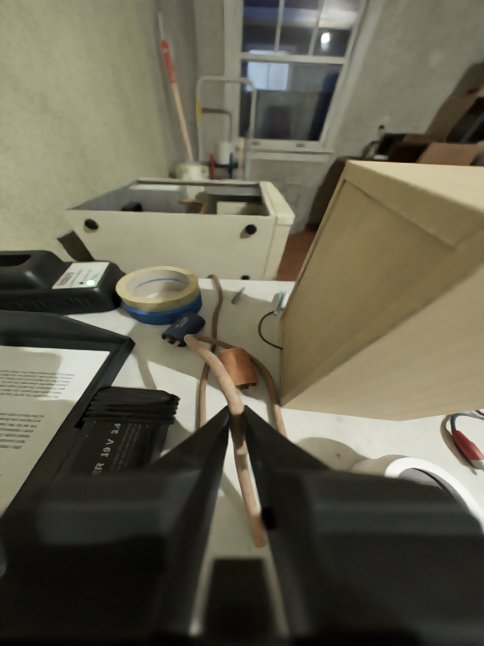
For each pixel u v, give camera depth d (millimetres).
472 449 150
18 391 173
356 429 166
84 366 193
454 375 80
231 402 101
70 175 455
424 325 55
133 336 233
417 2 1360
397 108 1782
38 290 224
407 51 1528
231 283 322
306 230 2469
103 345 213
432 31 1453
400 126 1880
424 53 1534
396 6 1374
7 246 337
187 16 1265
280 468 56
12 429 151
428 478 120
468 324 53
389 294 64
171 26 1009
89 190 516
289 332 195
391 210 70
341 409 153
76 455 122
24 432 150
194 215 338
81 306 243
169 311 235
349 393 116
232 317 263
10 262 241
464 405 112
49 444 146
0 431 150
